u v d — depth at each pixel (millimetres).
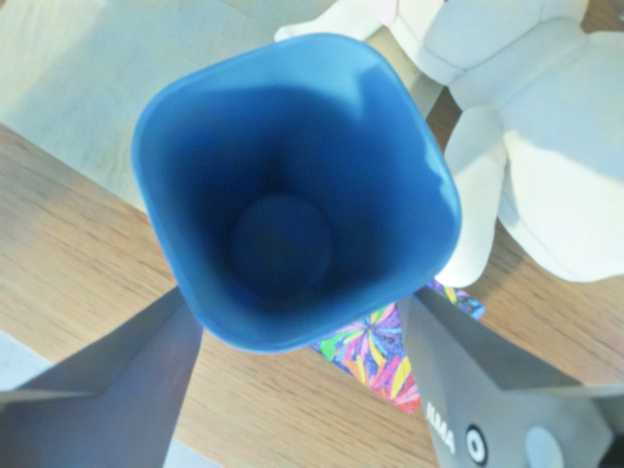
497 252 273
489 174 195
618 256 185
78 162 265
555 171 187
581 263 198
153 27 265
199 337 116
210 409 270
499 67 203
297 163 164
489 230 193
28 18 263
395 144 112
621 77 179
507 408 70
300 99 123
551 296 274
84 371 76
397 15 221
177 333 101
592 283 275
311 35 99
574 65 191
